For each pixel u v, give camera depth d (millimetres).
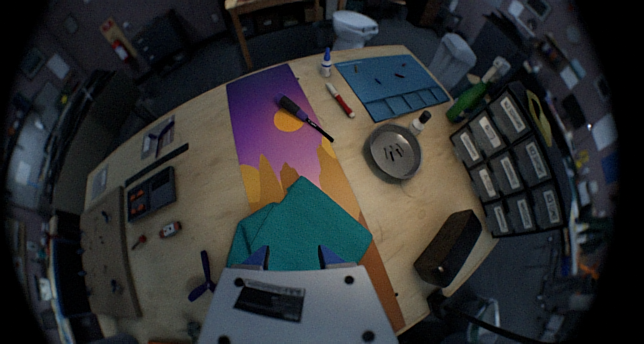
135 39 1017
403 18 2189
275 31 1936
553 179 97
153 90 1658
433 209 290
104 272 199
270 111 366
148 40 1147
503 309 693
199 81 1620
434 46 1973
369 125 354
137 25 1050
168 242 268
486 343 484
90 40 641
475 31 1774
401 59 444
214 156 332
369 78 402
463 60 1048
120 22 833
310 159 325
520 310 607
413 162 311
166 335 190
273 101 376
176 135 354
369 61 430
